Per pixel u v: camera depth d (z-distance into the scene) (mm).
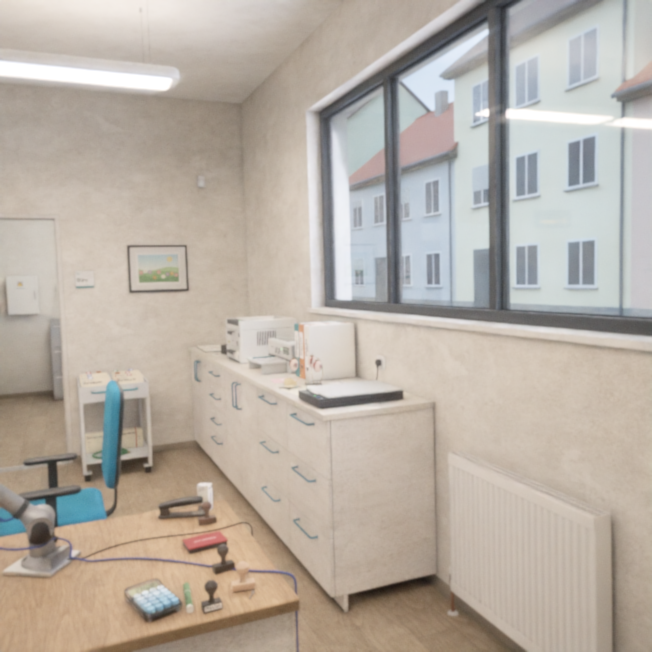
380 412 2862
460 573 2698
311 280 4370
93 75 3489
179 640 1428
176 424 5667
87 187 5281
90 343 5356
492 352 2565
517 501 2327
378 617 2812
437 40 2979
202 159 5626
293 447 3201
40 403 8061
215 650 1462
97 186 5310
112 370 5435
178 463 5241
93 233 5317
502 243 2666
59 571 1696
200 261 5668
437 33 2976
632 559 1986
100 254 5347
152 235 5499
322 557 2907
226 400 4486
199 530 1936
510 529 2370
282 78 4682
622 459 1997
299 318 4624
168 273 5548
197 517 2042
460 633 2675
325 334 3641
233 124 5714
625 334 2062
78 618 1458
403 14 3064
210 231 5688
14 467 5284
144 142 5433
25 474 5080
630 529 1986
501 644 2591
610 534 2016
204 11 3761
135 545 1843
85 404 5368
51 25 3922
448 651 2552
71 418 5332
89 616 1464
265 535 3730
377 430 2873
